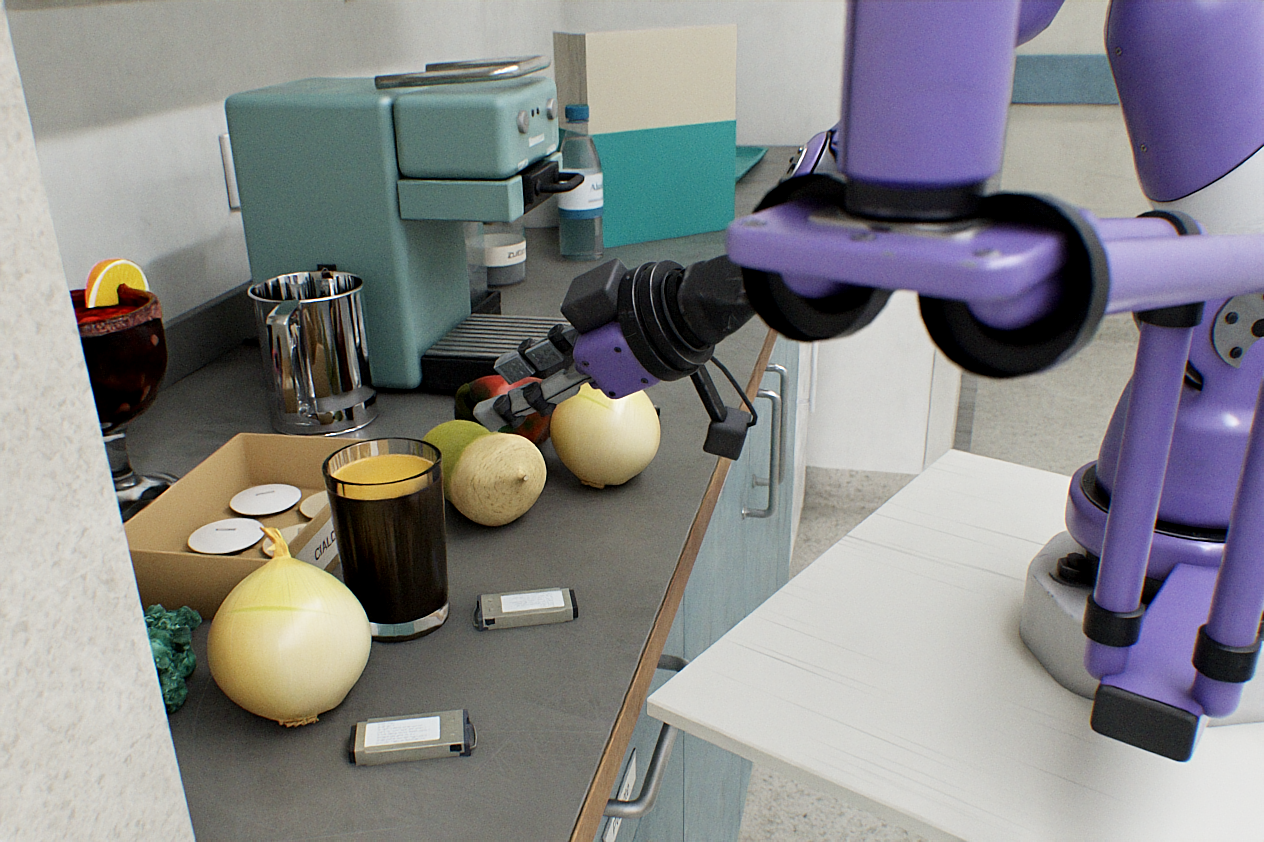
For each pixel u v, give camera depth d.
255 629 0.603
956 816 0.535
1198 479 0.564
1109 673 0.485
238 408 1.111
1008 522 0.805
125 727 0.442
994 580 0.732
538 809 0.574
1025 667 0.643
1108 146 3.711
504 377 0.743
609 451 0.879
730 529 1.290
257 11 1.359
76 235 1.089
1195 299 0.295
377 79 1.017
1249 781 0.551
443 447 0.860
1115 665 0.483
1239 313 0.532
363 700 0.664
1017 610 0.698
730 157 1.725
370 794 0.588
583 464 0.892
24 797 0.391
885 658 0.655
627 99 1.612
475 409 0.711
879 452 2.802
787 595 0.722
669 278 0.632
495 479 0.821
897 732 0.593
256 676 0.603
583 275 0.656
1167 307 0.417
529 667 0.690
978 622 0.687
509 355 0.734
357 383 1.038
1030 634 0.655
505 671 0.686
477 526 0.864
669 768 0.996
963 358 0.243
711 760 1.285
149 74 1.175
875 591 0.724
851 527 2.771
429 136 1.006
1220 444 0.553
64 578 0.402
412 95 1.002
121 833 0.444
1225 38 0.489
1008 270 0.204
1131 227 0.363
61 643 0.403
